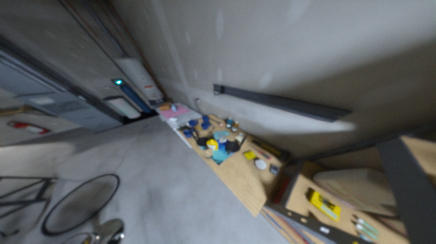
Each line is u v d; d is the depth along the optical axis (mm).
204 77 837
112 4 1356
